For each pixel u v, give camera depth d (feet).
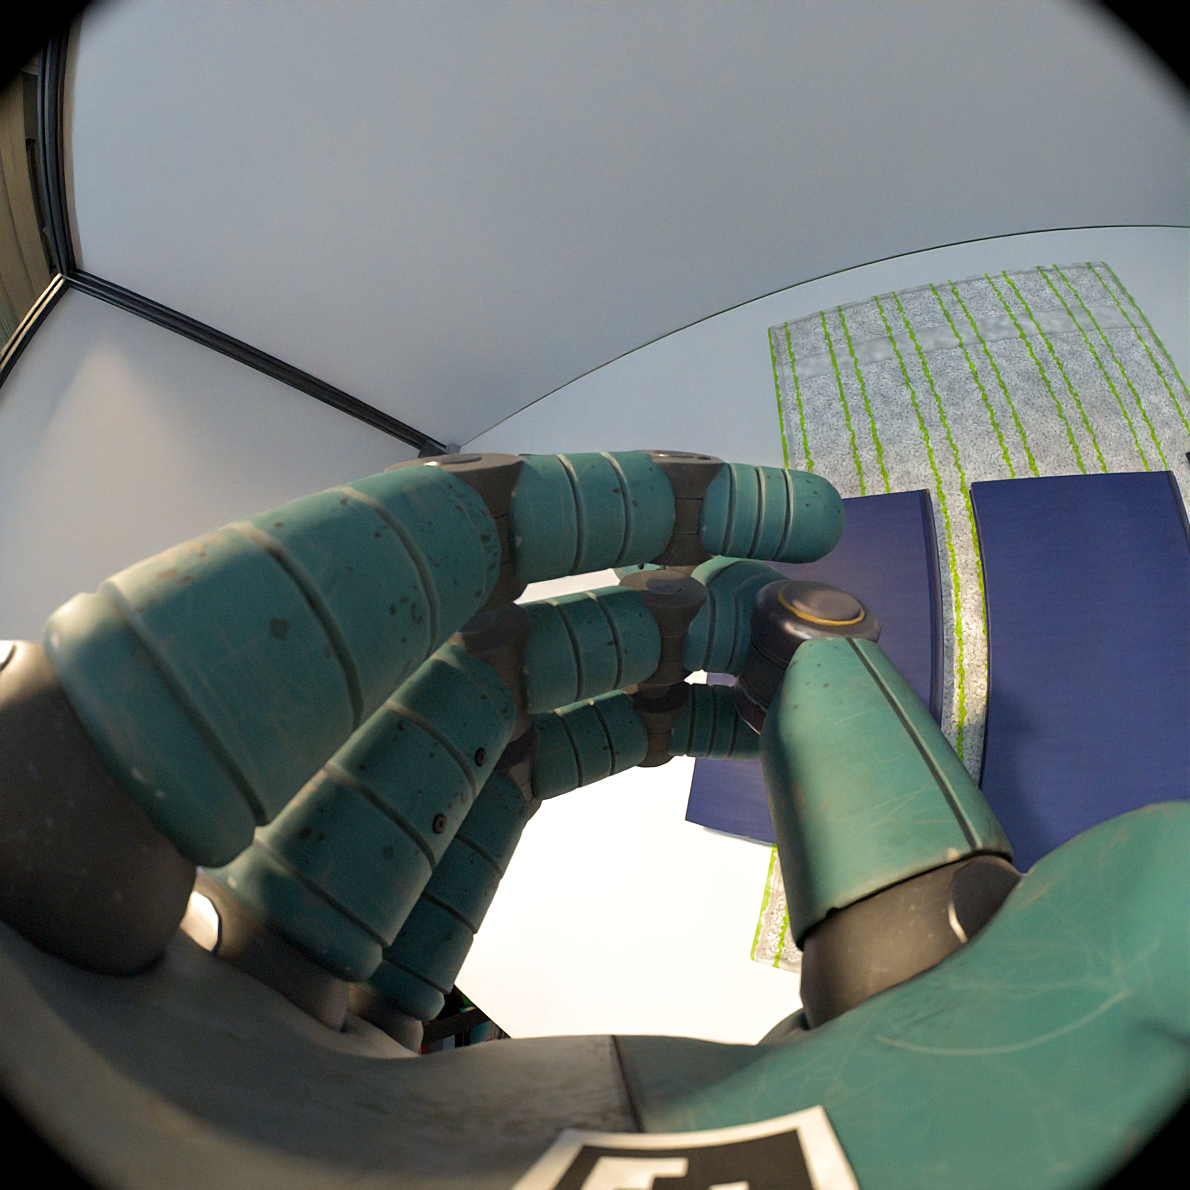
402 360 1.384
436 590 0.169
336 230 0.783
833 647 0.253
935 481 0.578
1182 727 0.179
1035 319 0.436
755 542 0.311
